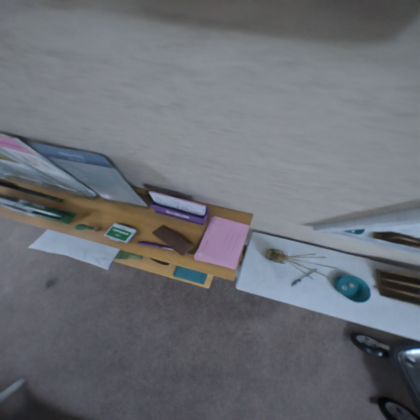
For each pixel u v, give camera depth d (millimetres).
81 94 138
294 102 98
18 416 843
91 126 185
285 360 978
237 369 953
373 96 84
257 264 540
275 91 94
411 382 748
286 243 579
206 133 146
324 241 511
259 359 977
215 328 1048
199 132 147
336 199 209
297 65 79
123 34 85
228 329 1047
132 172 314
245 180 221
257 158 164
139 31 82
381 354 862
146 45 88
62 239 569
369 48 67
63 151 224
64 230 361
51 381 910
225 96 105
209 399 890
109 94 129
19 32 98
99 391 895
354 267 543
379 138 107
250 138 138
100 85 123
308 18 64
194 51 85
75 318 1056
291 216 334
